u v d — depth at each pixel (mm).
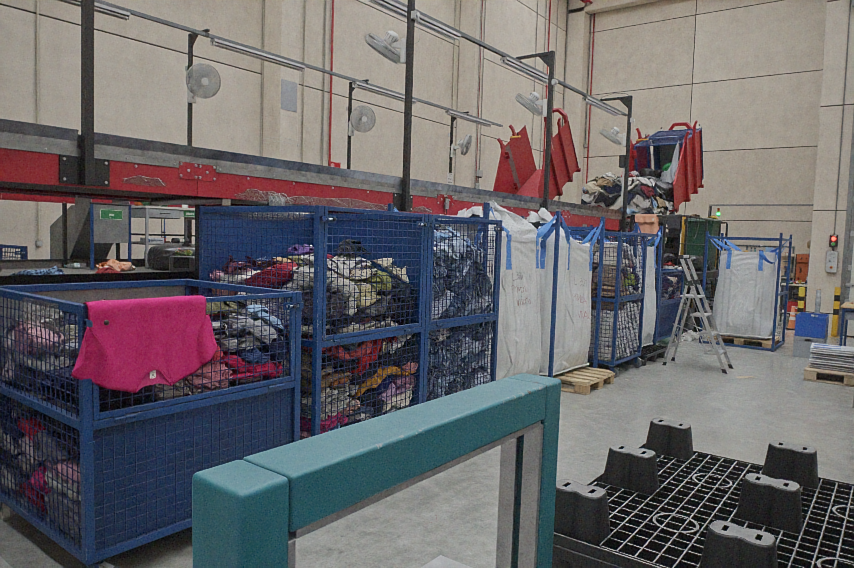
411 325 4358
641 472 2104
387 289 4181
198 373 3123
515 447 1313
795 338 9484
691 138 13650
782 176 17186
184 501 3055
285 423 3540
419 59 14532
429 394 4603
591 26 20294
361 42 13004
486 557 3208
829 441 5316
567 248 6854
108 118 9047
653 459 2117
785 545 1789
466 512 3736
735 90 17805
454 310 4828
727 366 8583
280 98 10857
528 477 1297
